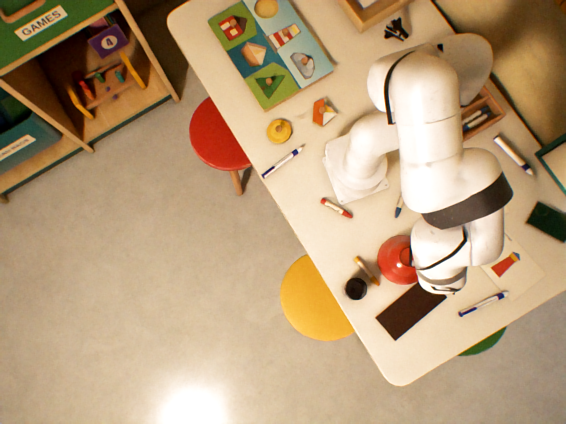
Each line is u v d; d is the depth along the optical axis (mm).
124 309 1579
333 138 1063
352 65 1087
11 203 1670
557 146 879
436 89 493
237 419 1495
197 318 1555
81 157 1676
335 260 1020
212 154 1323
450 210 564
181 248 1596
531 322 1470
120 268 1602
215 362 1528
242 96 1096
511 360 1458
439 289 666
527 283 979
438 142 522
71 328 1583
